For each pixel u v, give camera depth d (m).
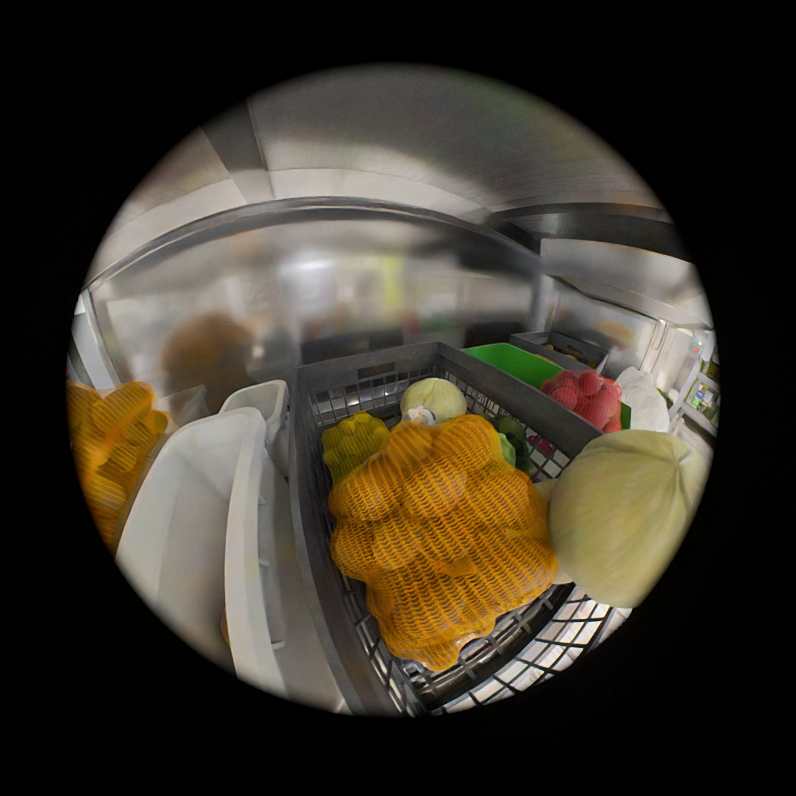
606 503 0.058
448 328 0.614
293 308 0.382
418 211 0.365
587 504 0.071
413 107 0.068
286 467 0.324
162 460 0.105
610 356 0.535
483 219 0.369
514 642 0.074
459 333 0.647
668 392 0.532
